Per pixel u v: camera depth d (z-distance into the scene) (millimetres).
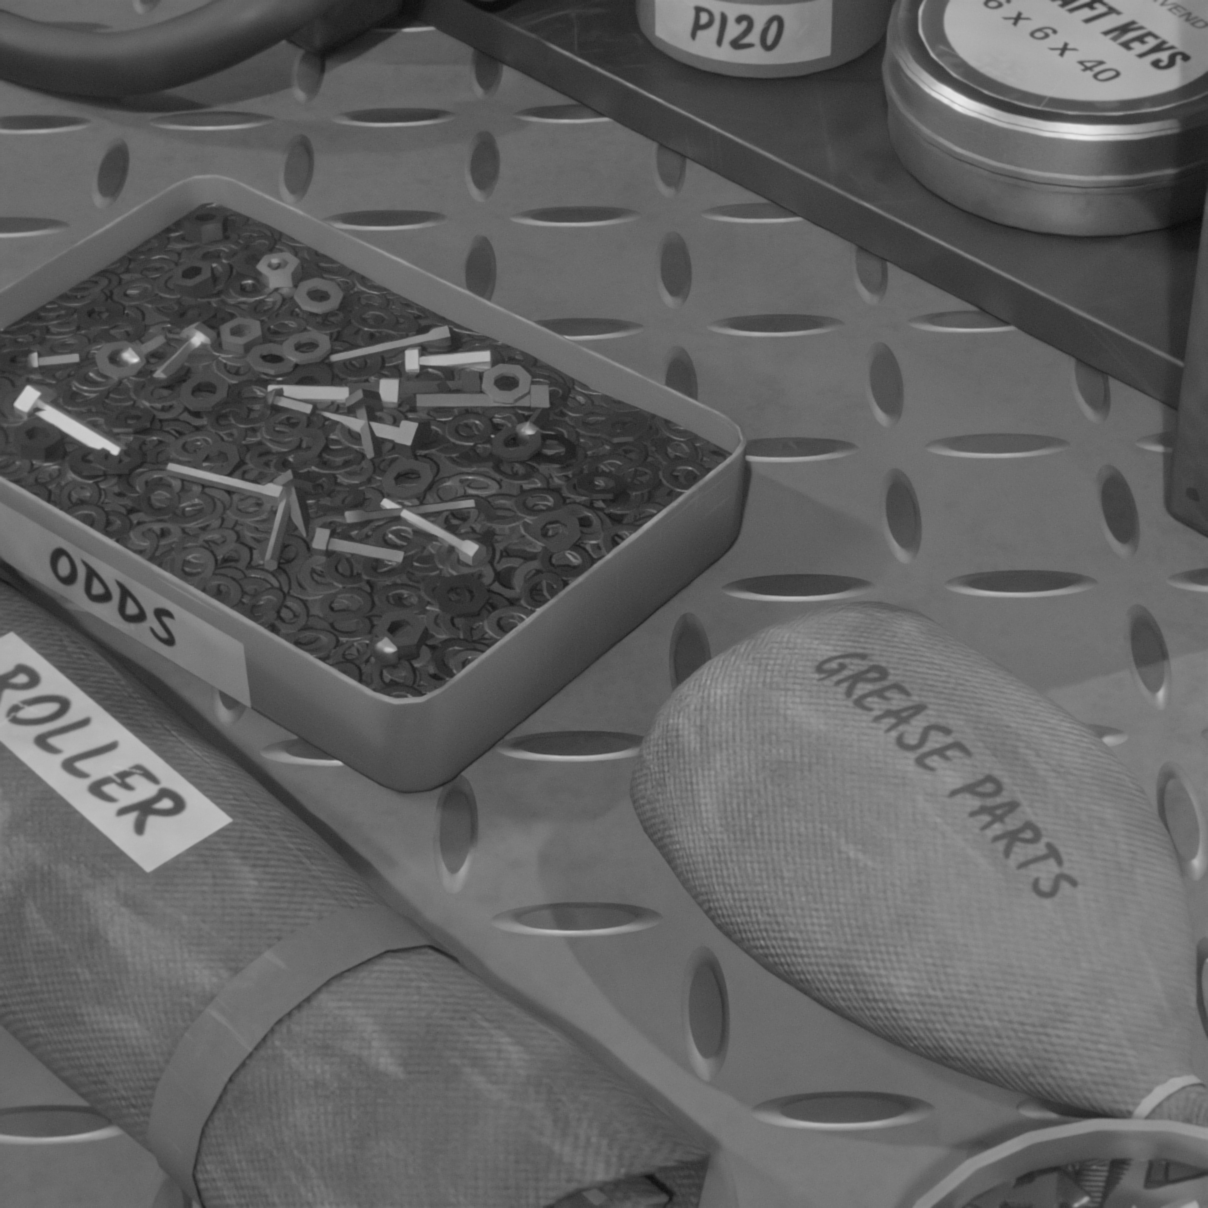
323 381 599
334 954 452
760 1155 482
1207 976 508
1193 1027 500
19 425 591
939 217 656
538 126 709
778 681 512
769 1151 482
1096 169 635
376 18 738
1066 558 589
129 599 562
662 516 561
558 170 695
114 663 515
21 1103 492
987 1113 487
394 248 673
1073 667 566
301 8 686
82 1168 482
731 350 642
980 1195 408
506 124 710
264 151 703
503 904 523
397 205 685
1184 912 495
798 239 672
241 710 561
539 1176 420
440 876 529
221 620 546
